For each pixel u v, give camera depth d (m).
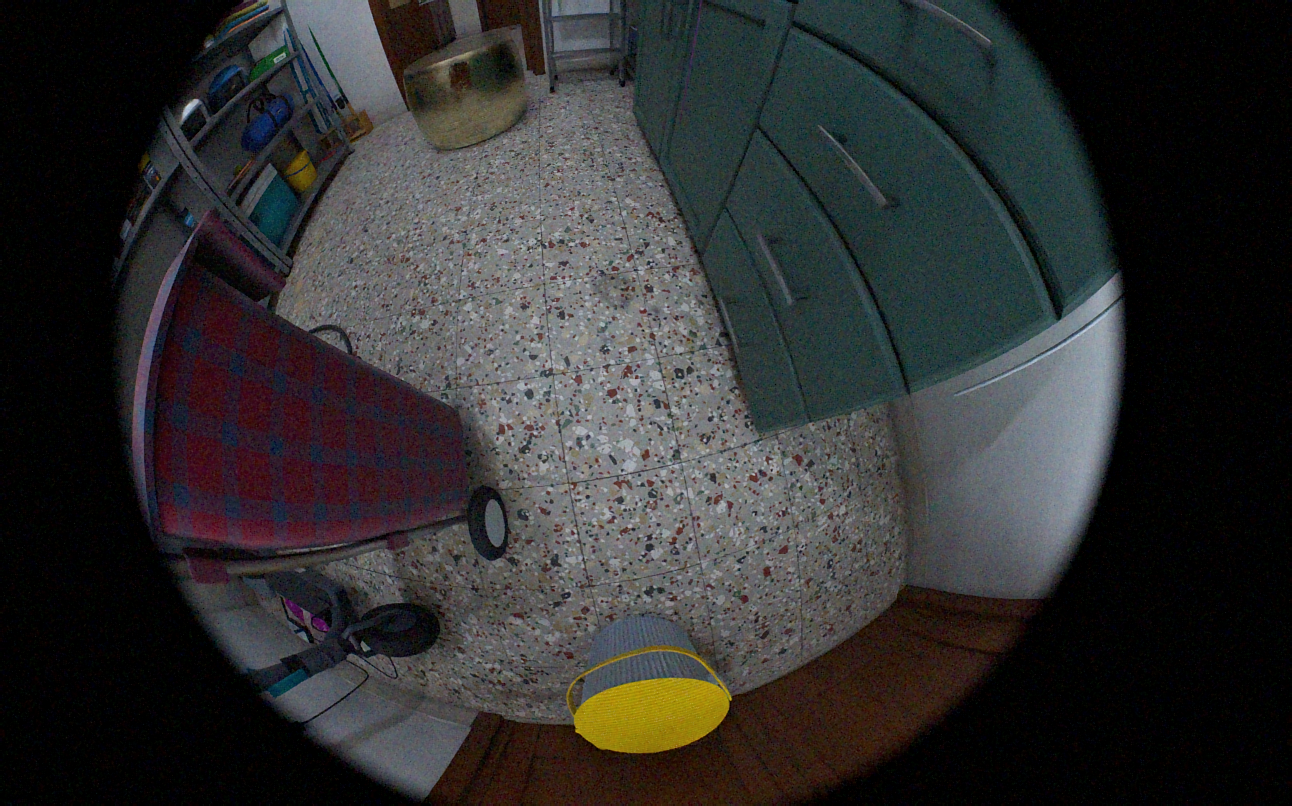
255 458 0.091
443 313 0.731
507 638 0.419
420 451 0.349
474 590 0.467
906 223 0.174
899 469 0.573
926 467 0.485
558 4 0.955
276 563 0.072
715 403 0.660
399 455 0.297
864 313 0.256
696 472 0.600
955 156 0.094
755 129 0.373
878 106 0.149
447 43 2.486
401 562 0.468
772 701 0.253
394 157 1.067
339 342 0.685
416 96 0.742
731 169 0.469
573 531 0.545
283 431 0.130
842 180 0.240
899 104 0.125
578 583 0.496
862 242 0.238
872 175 0.196
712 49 0.380
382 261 0.802
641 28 0.633
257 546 0.062
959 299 0.131
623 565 0.517
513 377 0.672
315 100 0.666
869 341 0.253
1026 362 0.088
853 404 0.284
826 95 0.206
